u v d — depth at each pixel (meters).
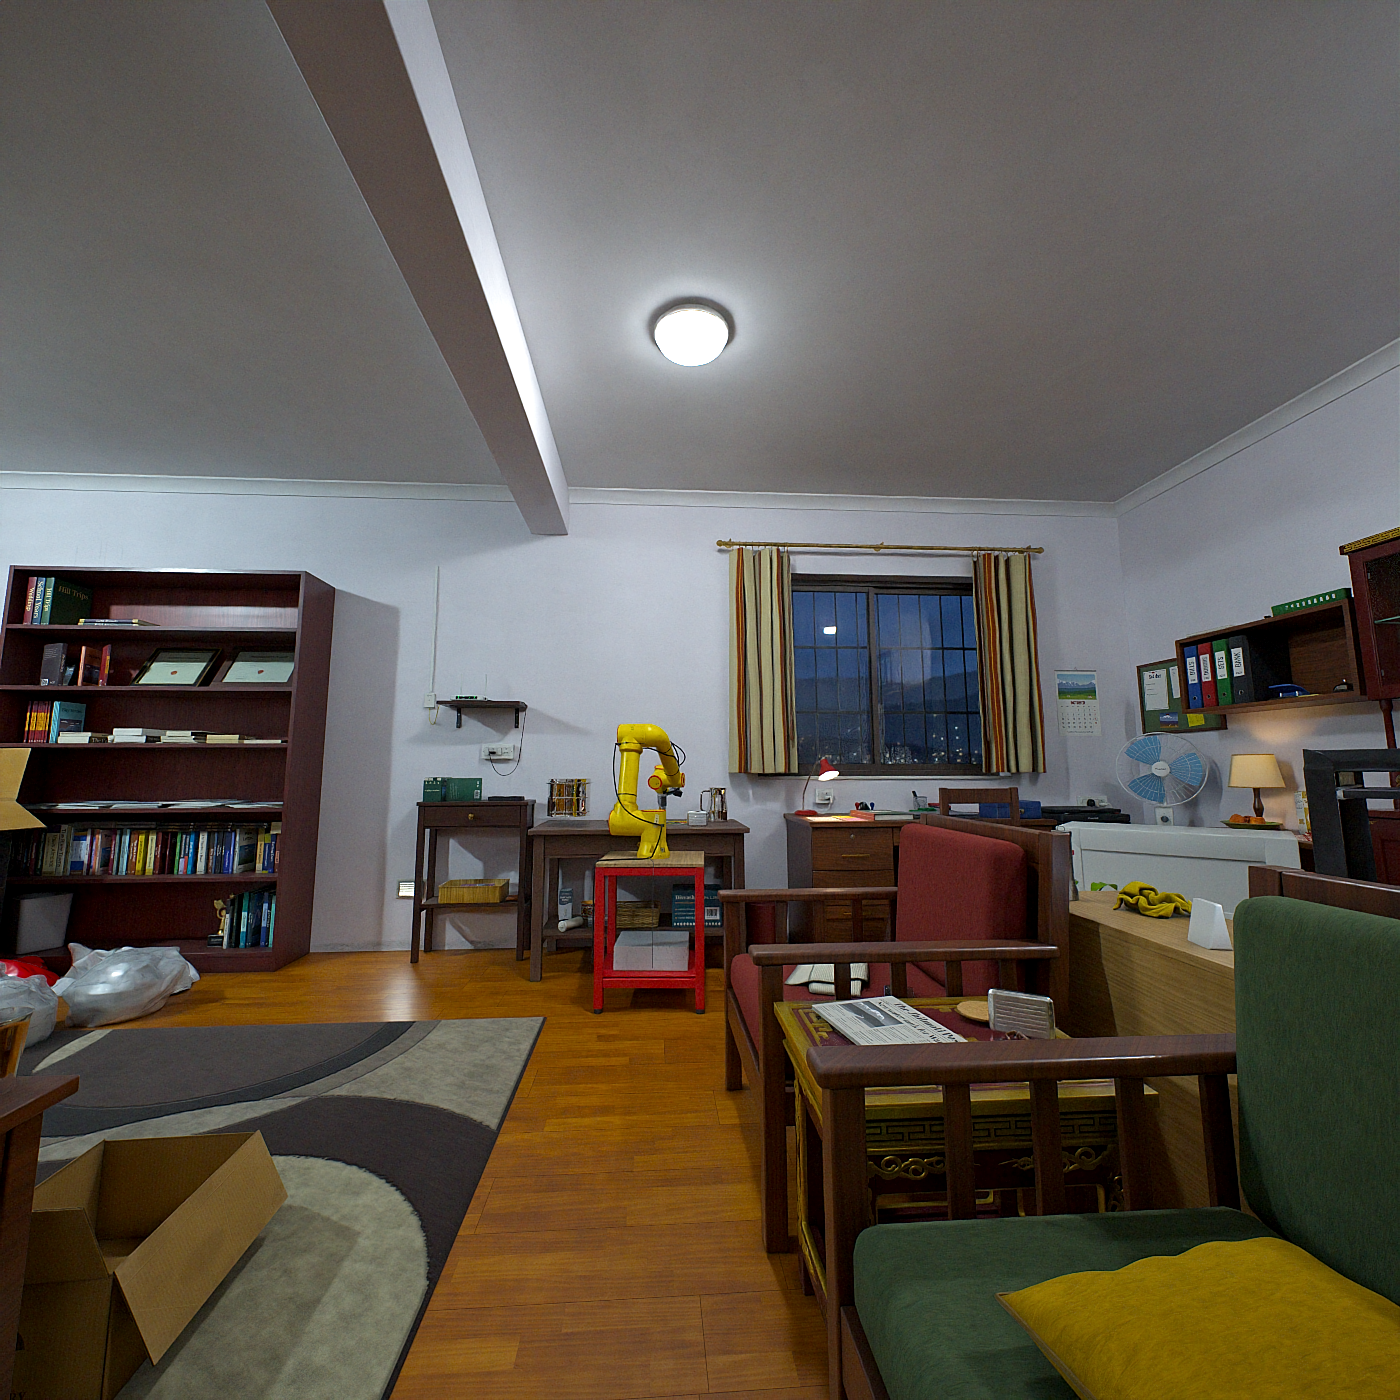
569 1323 1.143
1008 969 1.431
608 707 3.760
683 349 2.453
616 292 2.276
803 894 2.047
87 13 1.434
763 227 2.004
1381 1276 0.678
